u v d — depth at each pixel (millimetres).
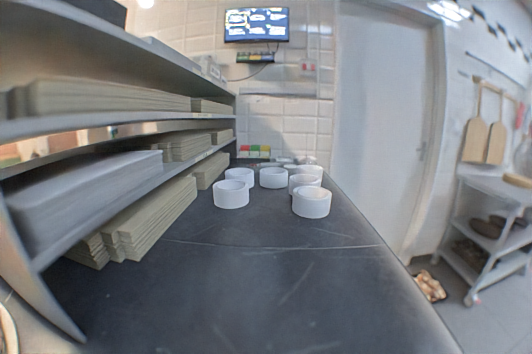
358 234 381
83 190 175
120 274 240
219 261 304
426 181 1214
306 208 451
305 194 528
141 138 600
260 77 998
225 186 565
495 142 969
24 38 81
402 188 1279
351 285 249
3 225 66
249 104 1046
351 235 379
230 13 838
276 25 859
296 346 165
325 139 1092
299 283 261
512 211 596
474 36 763
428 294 909
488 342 469
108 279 223
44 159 375
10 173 252
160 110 347
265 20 851
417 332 152
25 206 96
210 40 933
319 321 196
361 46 999
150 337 156
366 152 1211
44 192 131
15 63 111
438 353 116
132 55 258
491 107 923
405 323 170
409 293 215
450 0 701
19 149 1165
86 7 117
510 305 597
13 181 153
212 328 184
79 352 103
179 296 224
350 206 515
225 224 421
